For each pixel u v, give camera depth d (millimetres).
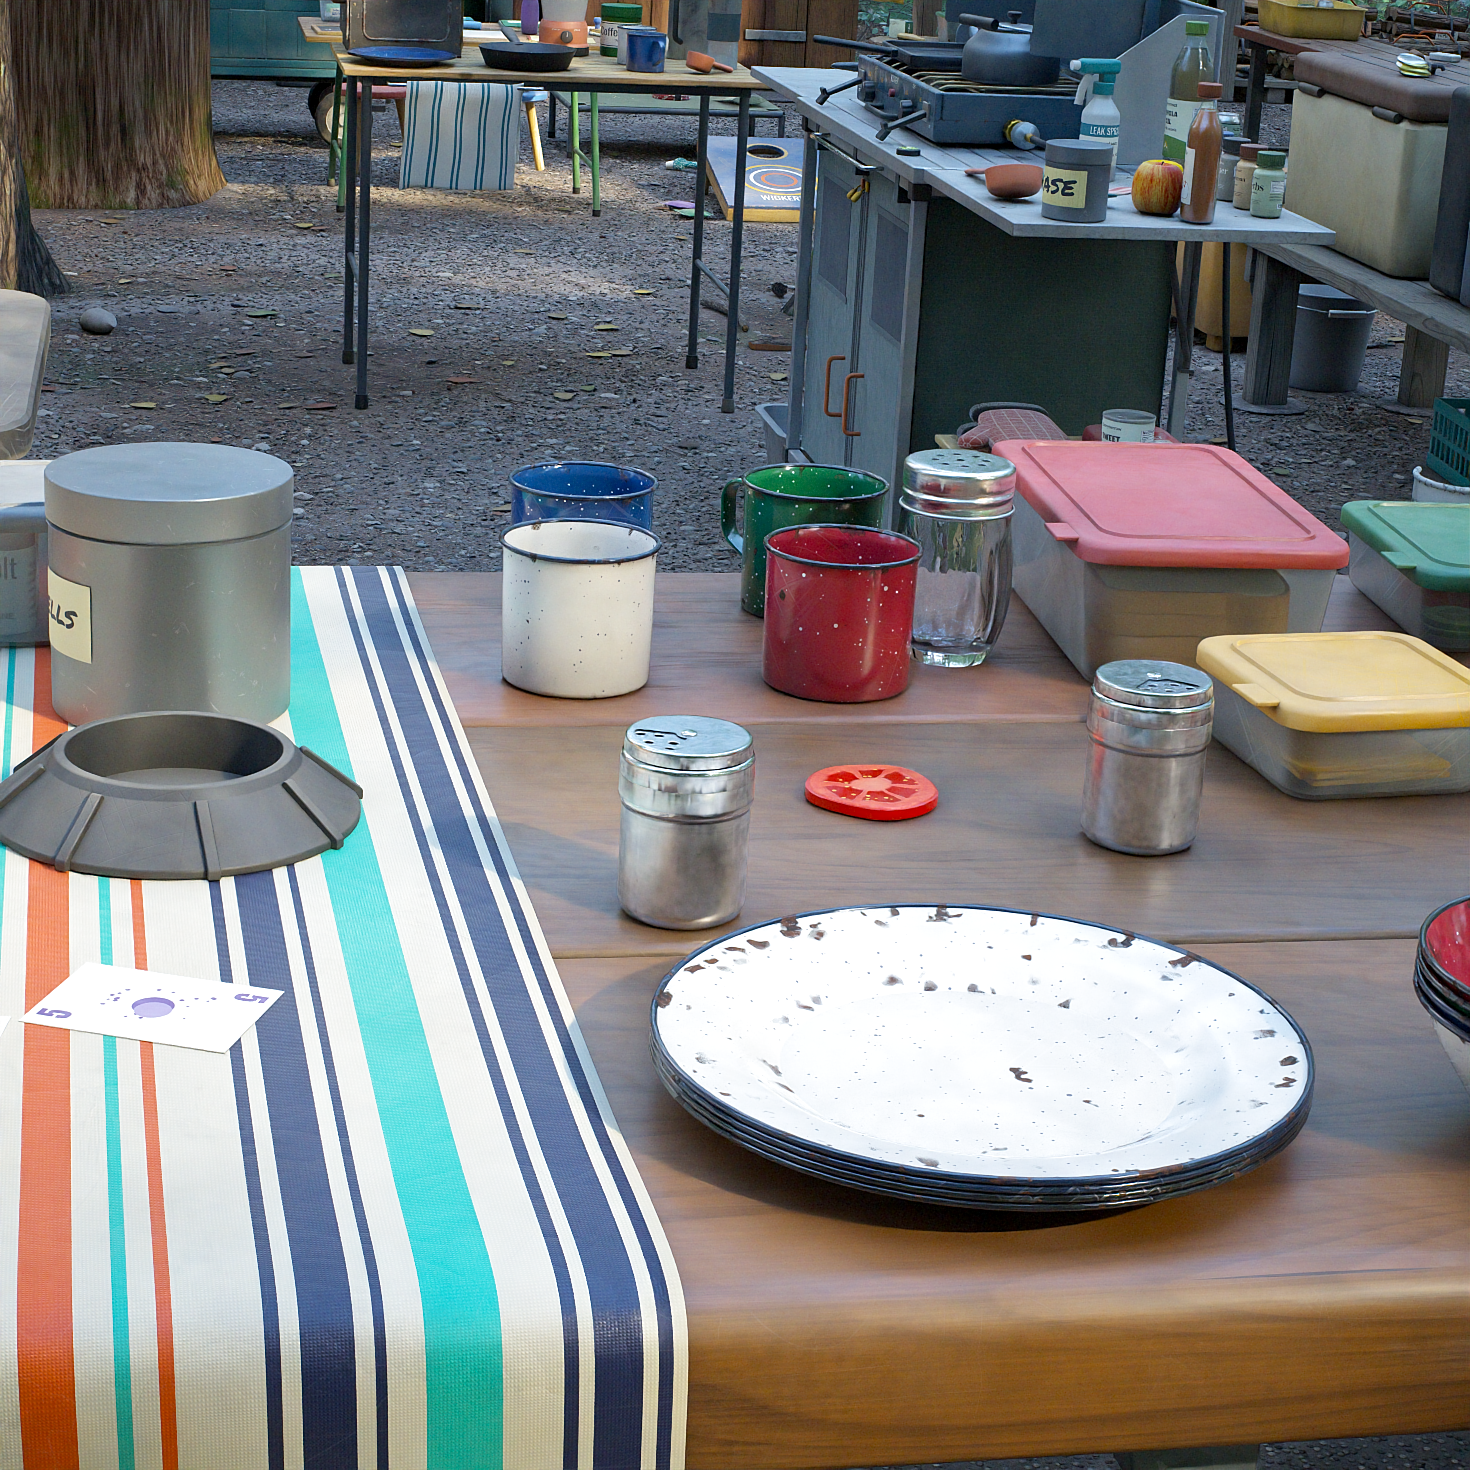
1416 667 1558
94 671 1492
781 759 1526
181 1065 1141
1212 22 4533
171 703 1491
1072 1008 1211
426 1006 1205
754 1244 1032
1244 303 7406
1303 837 1457
